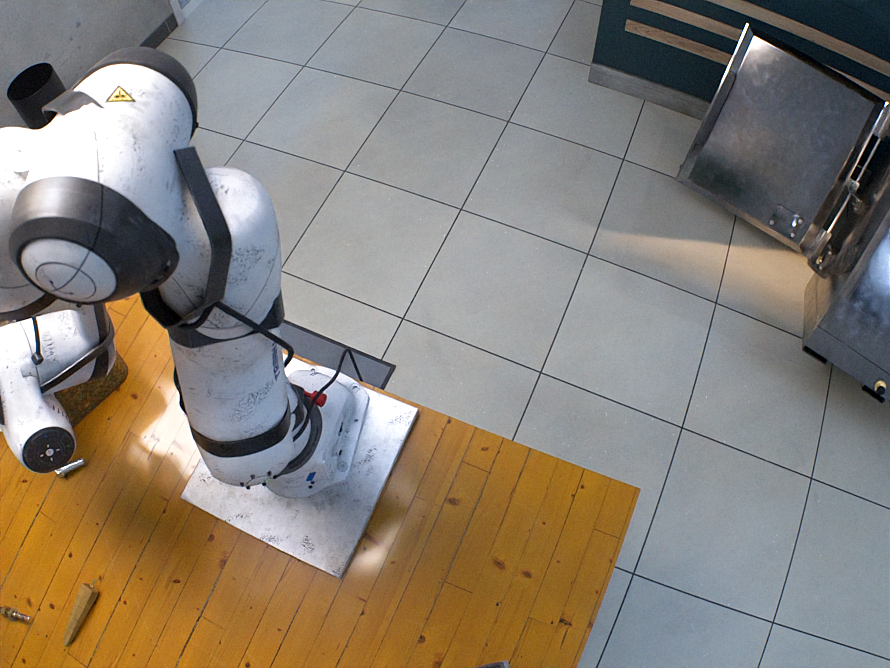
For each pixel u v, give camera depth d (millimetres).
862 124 1622
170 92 435
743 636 1501
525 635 885
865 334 1465
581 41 2518
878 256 1376
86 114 379
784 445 1734
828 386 1807
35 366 648
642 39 2121
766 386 1819
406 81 2429
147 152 395
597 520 958
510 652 875
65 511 983
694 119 2307
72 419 1035
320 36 2586
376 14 2639
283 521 957
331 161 2256
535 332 1929
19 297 482
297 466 875
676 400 1815
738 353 1872
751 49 1720
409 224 2119
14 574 930
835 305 1487
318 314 1982
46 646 876
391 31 2578
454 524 965
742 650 1484
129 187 378
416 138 2289
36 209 341
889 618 1471
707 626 1524
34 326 637
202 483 986
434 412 1047
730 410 1792
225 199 455
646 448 1756
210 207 441
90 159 363
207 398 598
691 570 1596
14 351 633
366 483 981
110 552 952
